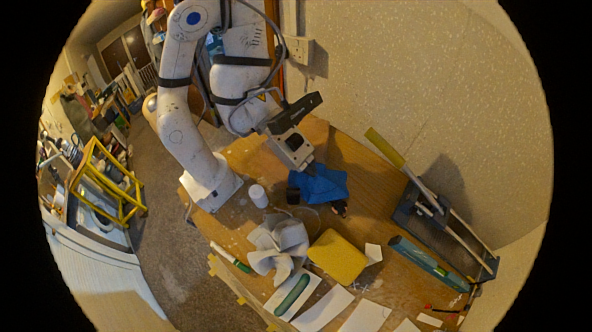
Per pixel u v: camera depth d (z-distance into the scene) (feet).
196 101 5.123
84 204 1.648
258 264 1.066
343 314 0.865
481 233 0.912
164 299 2.356
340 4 0.864
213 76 0.762
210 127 5.814
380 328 0.719
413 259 0.997
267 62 0.872
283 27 1.393
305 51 1.358
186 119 0.835
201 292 2.729
